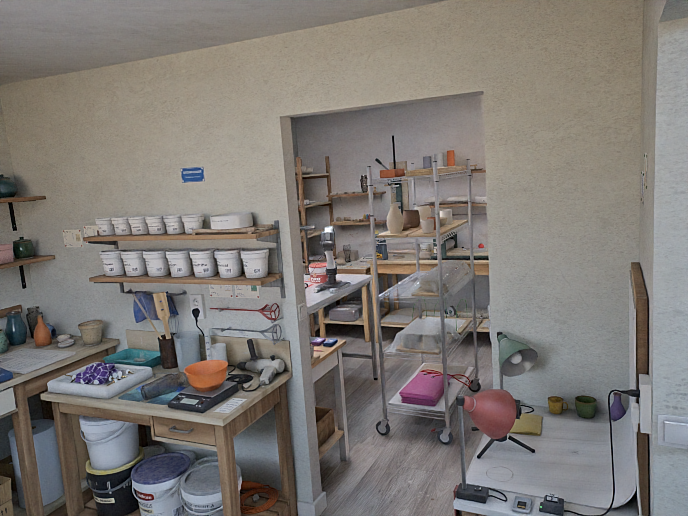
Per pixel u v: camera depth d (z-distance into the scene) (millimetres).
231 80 2757
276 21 2395
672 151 1318
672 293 1367
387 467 3443
